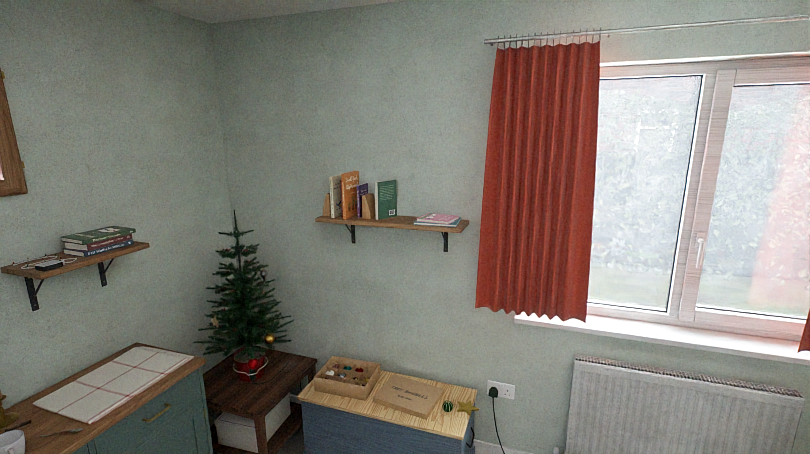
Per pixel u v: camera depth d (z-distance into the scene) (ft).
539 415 7.259
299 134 7.652
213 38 7.827
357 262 7.839
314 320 8.504
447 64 6.469
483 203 6.427
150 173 6.837
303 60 7.293
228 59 7.816
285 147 7.818
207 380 7.746
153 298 7.057
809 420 5.859
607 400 6.458
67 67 5.577
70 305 5.827
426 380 7.682
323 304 8.334
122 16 6.219
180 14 7.138
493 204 6.497
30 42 5.170
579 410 6.667
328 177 7.645
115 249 5.748
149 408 5.490
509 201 6.370
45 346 5.570
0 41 4.894
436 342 7.640
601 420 6.579
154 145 6.868
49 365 5.632
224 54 7.822
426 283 7.441
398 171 7.146
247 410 6.911
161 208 7.077
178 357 6.181
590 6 5.653
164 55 6.921
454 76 6.473
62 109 5.557
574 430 6.755
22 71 5.114
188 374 5.982
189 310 7.793
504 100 5.993
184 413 6.044
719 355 6.068
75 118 5.714
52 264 4.966
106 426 4.889
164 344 7.329
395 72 6.779
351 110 7.193
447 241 7.109
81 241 5.369
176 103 7.205
